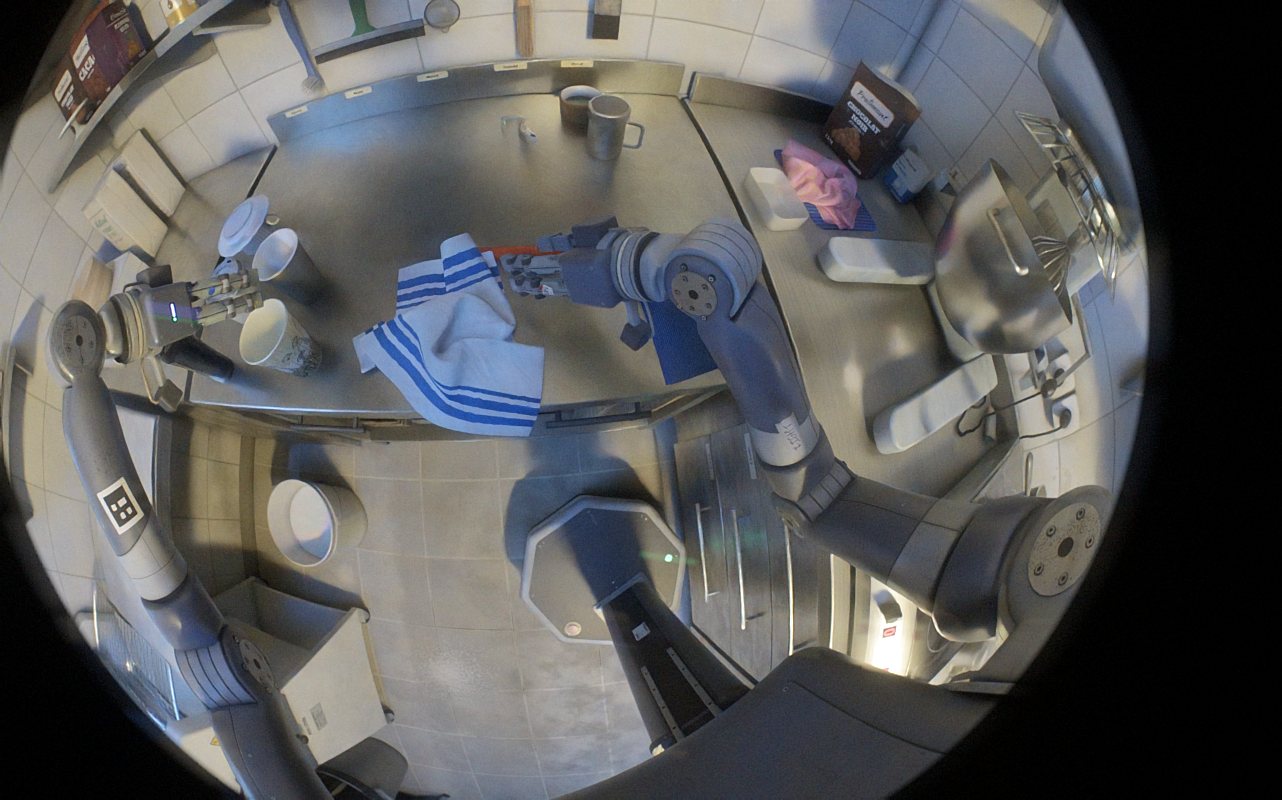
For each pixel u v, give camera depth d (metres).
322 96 0.613
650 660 0.423
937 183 0.336
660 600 0.663
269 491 1.061
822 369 0.454
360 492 1.120
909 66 0.519
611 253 0.309
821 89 0.688
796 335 0.478
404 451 1.207
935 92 0.467
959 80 0.366
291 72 0.524
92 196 0.261
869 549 0.173
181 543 0.529
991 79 0.258
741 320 0.245
